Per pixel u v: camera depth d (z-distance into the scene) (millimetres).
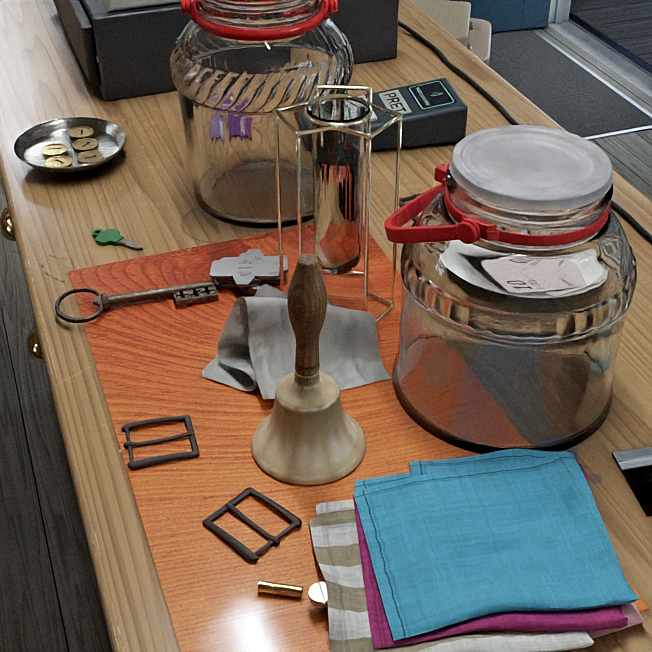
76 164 1085
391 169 1099
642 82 3491
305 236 993
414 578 648
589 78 3510
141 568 676
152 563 679
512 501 696
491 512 689
